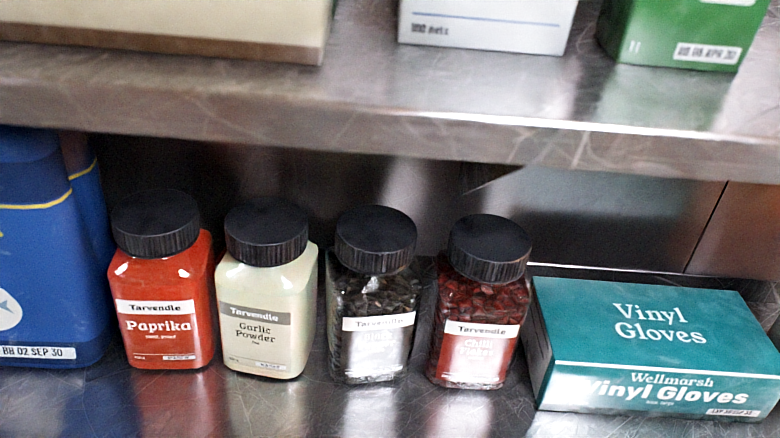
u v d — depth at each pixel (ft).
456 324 1.843
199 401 1.921
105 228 1.924
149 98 1.119
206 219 2.339
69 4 1.177
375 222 1.834
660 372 1.874
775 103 1.289
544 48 1.399
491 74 1.293
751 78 1.399
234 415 1.889
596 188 2.227
